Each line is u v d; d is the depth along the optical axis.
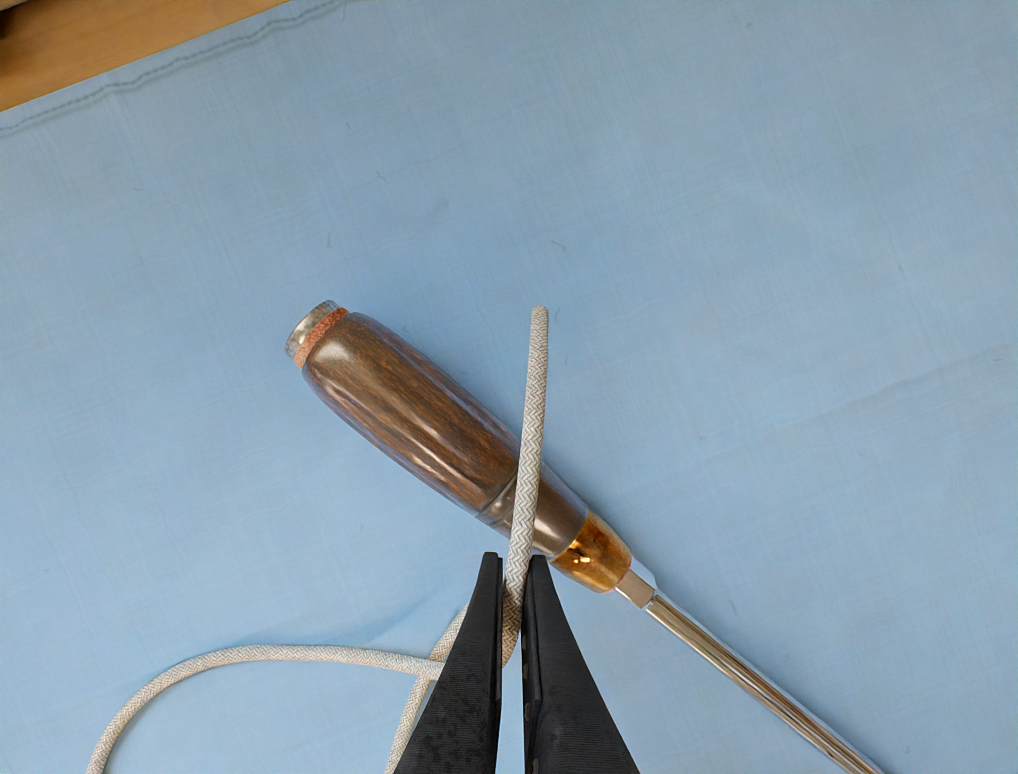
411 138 0.182
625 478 0.188
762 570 0.191
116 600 0.187
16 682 0.188
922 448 0.190
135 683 0.189
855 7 0.183
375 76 0.181
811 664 0.192
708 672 0.192
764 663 0.192
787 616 0.191
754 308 0.187
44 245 0.182
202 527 0.187
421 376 0.158
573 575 0.168
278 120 0.181
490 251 0.184
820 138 0.184
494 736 0.085
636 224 0.185
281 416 0.186
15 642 0.187
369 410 0.154
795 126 0.184
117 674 0.188
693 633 0.175
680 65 0.183
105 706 0.189
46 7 0.179
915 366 0.188
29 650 0.188
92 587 0.187
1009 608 0.193
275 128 0.181
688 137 0.184
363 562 0.188
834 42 0.183
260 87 0.181
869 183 0.185
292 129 0.181
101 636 0.188
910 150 0.185
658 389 0.187
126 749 0.190
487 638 0.099
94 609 0.187
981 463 0.190
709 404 0.188
